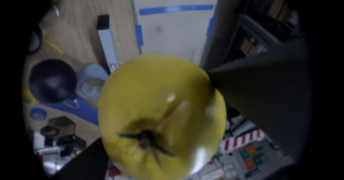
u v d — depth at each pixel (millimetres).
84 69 336
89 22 264
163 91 57
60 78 257
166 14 1040
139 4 918
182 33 1229
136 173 64
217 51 1570
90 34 285
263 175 4930
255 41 1189
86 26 268
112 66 305
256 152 5073
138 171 63
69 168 56
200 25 1214
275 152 5458
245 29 1114
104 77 341
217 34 1361
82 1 227
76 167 60
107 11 259
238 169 5103
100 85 420
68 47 289
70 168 57
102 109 66
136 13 967
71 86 282
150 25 1076
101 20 244
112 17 272
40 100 247
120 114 57
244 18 1090
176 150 56
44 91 238
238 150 5123
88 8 242
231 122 1660
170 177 65
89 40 295
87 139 707
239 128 1450
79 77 326
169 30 1165
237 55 1446
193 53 1477
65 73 268
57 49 276
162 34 1177
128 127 58
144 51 1264
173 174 62
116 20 280
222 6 1115
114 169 4583
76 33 271
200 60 1604
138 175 65
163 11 1013
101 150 79
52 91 247
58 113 460
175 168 59
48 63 256
